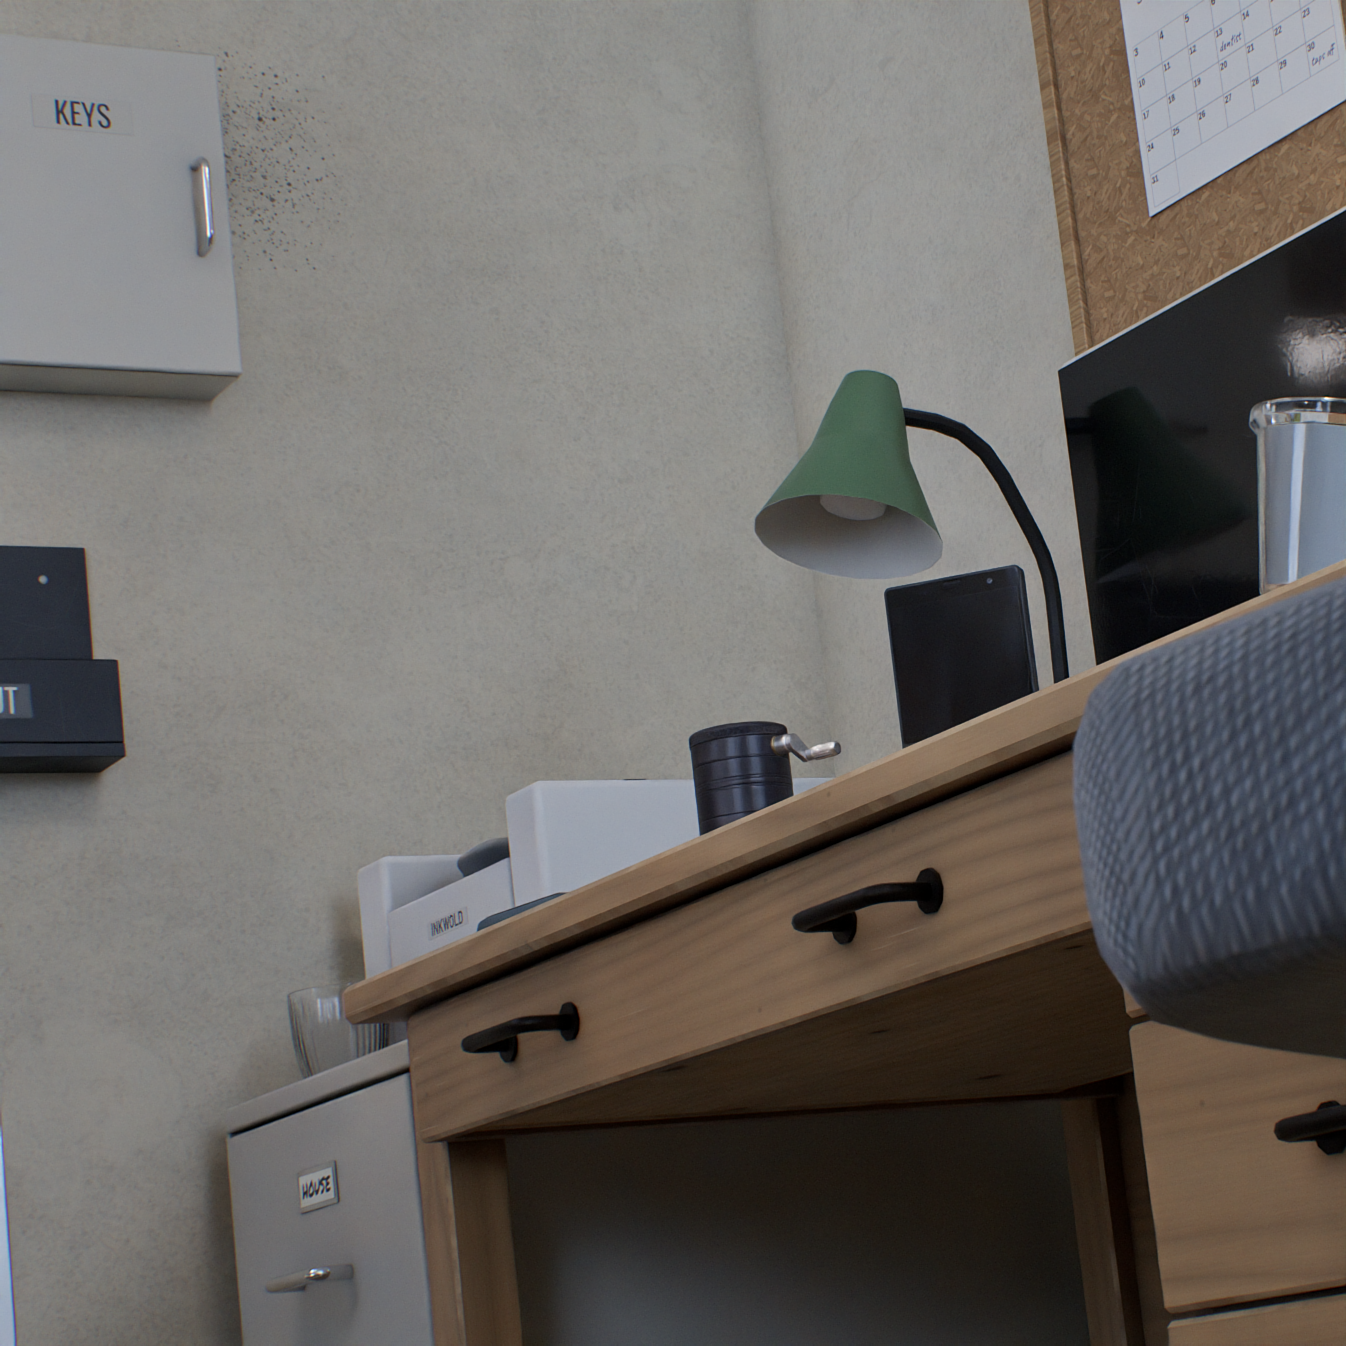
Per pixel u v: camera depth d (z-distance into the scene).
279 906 3.228
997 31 3.322
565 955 2.430
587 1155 2.831
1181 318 2.739
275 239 3.377
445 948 2.547
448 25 3.528
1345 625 0.496
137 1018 3.137
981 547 3.343
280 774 3.258
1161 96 3.081
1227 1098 1.809
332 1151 2.904
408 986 2.596
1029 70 3.278
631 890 2.306
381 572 3.356
